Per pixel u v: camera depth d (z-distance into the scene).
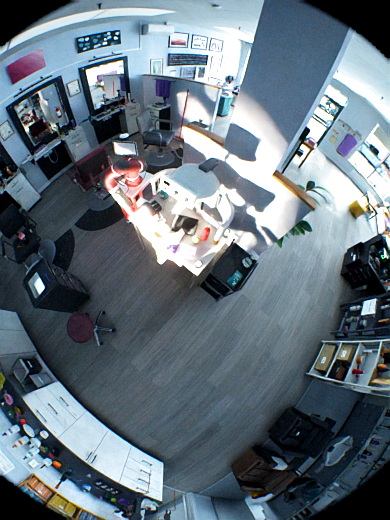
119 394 1.621
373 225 3.325
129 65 1.768
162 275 2.224
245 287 2.263
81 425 1.063
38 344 1.666
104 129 2.797
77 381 1.592
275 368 1.884
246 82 0.660
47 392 1.116
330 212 3.064
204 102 2.260
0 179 1.518
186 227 1.540
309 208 1.124
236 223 1.968
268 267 2.399
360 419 1.044
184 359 1.878
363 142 2.696
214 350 1.944
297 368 1.883
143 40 1.298
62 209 2.454
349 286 2.436
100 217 2.437
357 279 2.192
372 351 1.132
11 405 0.615
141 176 1.761
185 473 1.146
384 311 1.300
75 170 2.809
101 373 1.694
